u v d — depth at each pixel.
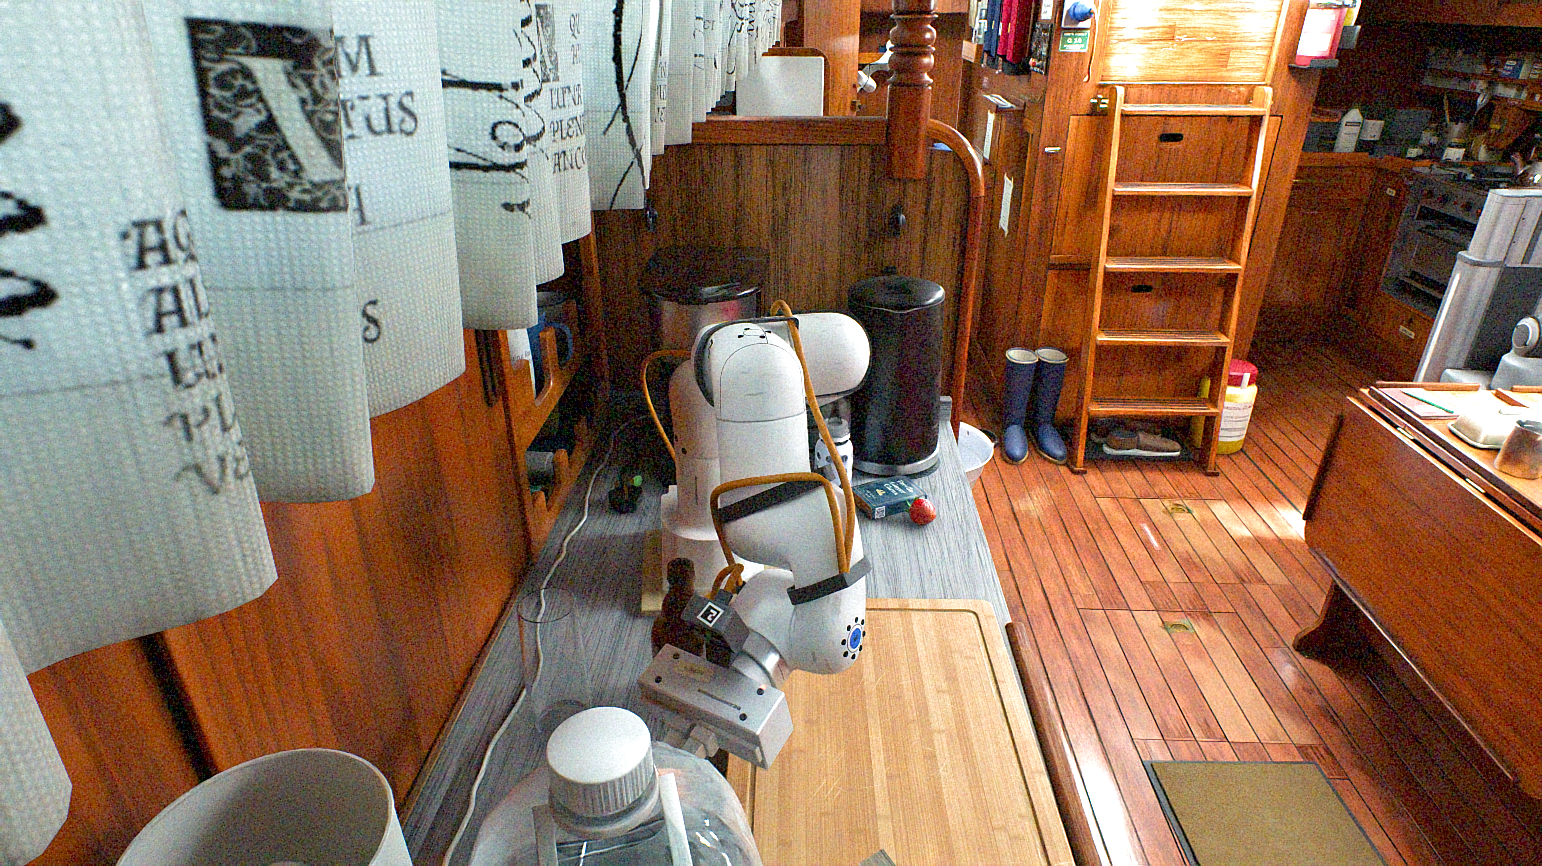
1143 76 2.976
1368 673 2.286
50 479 0.139
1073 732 2.104
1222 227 3.182
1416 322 3.792
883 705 0.900
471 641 0.960
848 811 0.783
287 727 0.621
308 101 0.167
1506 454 1.703
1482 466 1.698
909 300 1.251
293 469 0.194
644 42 0.488
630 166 0.464
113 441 0.141
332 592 0.676
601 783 0.408
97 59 0.120
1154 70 2.966
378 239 0.228
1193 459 3.337
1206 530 2.896
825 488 0.721
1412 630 1.846
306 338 0.184
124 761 0.492
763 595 0.780
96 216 0.127
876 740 0.858
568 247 1.432
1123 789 1.953
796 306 1.486
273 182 0.171
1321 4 2.751
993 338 3.815
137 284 0.134
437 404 0.861
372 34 0.212
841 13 4.815
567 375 1.294
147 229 0.132
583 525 1.247
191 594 0.159
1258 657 2.342
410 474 0.805
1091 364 3.135
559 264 0.359
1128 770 2.001
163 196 0.133
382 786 0.487
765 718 0.695
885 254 1.439
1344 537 2.086
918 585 1.119
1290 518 2.961
